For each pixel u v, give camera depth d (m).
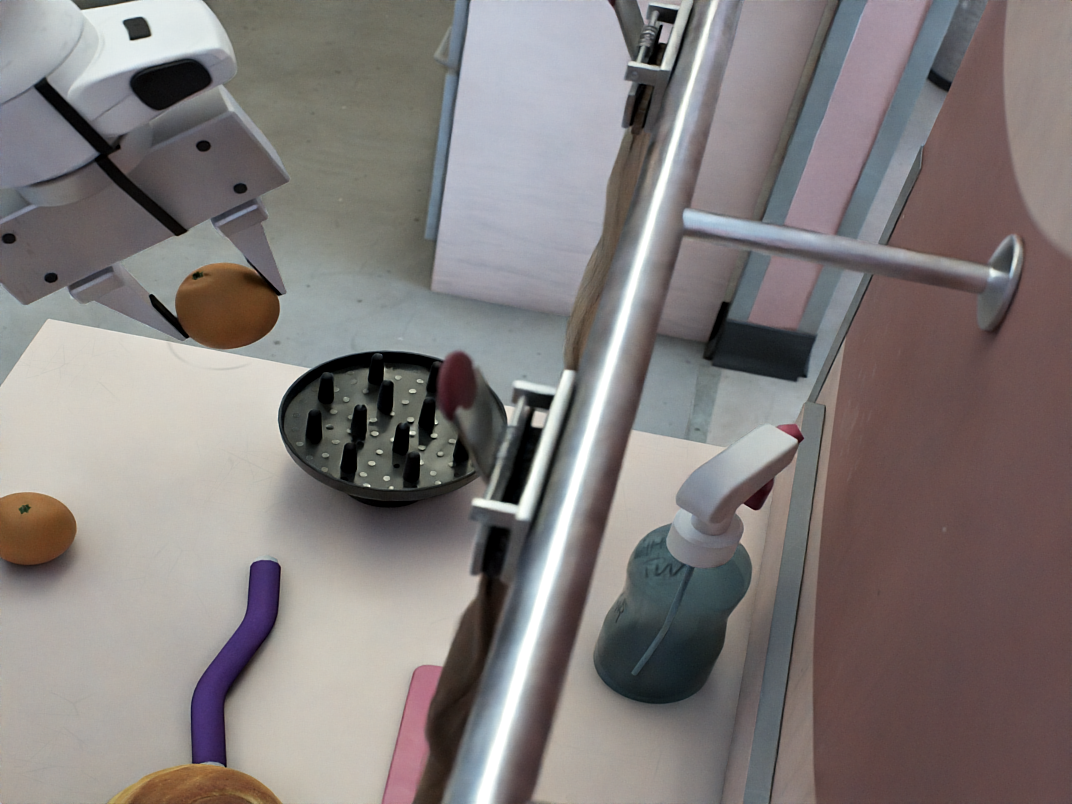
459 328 2.345
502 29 1.997
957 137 0.816
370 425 0.981
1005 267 0.600
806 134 1.995
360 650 0.921
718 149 2.088
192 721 0.862
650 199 0.614
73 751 0.852
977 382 0.619
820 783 0.694
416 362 1.021
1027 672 0.451
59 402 1.037
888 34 1.858
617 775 0.879
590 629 0.950
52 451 1.005
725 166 2.109
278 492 1.002
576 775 0.876
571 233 2.255
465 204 2.246
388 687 0.905
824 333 2.428
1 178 0.679
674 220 0.608
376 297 2.374
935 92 2.969
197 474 1.005
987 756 0.465
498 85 2.069
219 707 0.867
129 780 0.843
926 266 0.611
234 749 0.864
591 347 0.555
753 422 2.269
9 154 0.665
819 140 2.000
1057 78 0.625
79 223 0.732
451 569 0.972
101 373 1.060
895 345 0.828
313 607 0.940
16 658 0.890
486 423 0.514
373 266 2.425
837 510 0.862
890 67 1.894
